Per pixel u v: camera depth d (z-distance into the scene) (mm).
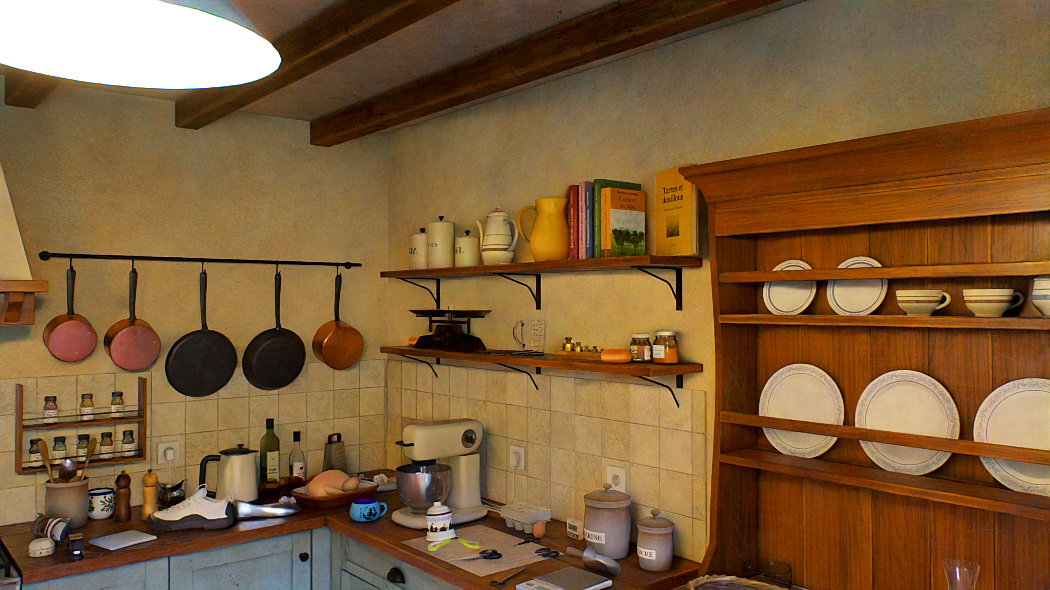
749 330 2285
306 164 3651
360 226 3819
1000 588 1815
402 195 3811
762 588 2018
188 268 3318
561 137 2968
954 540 1891
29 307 2518
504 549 2601
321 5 2241
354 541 2933
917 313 1873
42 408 2973
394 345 3855
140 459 3113
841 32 2136
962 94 1903
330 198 3724
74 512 2850
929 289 1940
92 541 2667
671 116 2574
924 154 1747
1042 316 1756
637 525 2429
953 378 1896
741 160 2062
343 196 3766
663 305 2592
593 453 2813
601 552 2499
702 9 1988
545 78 2973
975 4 1883
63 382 3017
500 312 3235
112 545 2623
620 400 2717
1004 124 1599
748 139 2353
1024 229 1785
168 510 2861
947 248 1909
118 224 3153
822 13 2178
